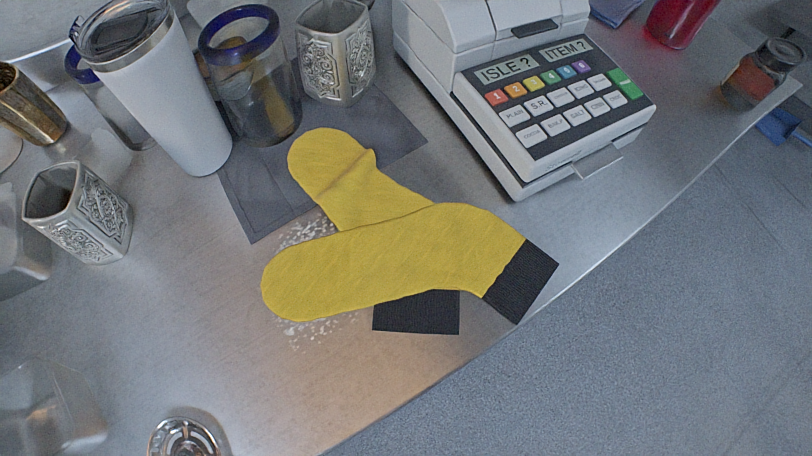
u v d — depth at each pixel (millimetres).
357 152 463
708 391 1199
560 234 433
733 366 1232
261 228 428
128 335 377
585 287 1353
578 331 1293
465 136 479
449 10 373
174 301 394
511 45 424
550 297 406
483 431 1170
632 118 406
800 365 1230
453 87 436
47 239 417
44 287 392
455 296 403
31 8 456
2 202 437
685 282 1363
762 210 1504
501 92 402
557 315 1314
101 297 391
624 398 1203
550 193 453
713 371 1227
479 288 406
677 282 1363
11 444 325
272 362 375
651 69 549
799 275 1381
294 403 361
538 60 429
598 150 430
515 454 1141
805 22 1356
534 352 1267
